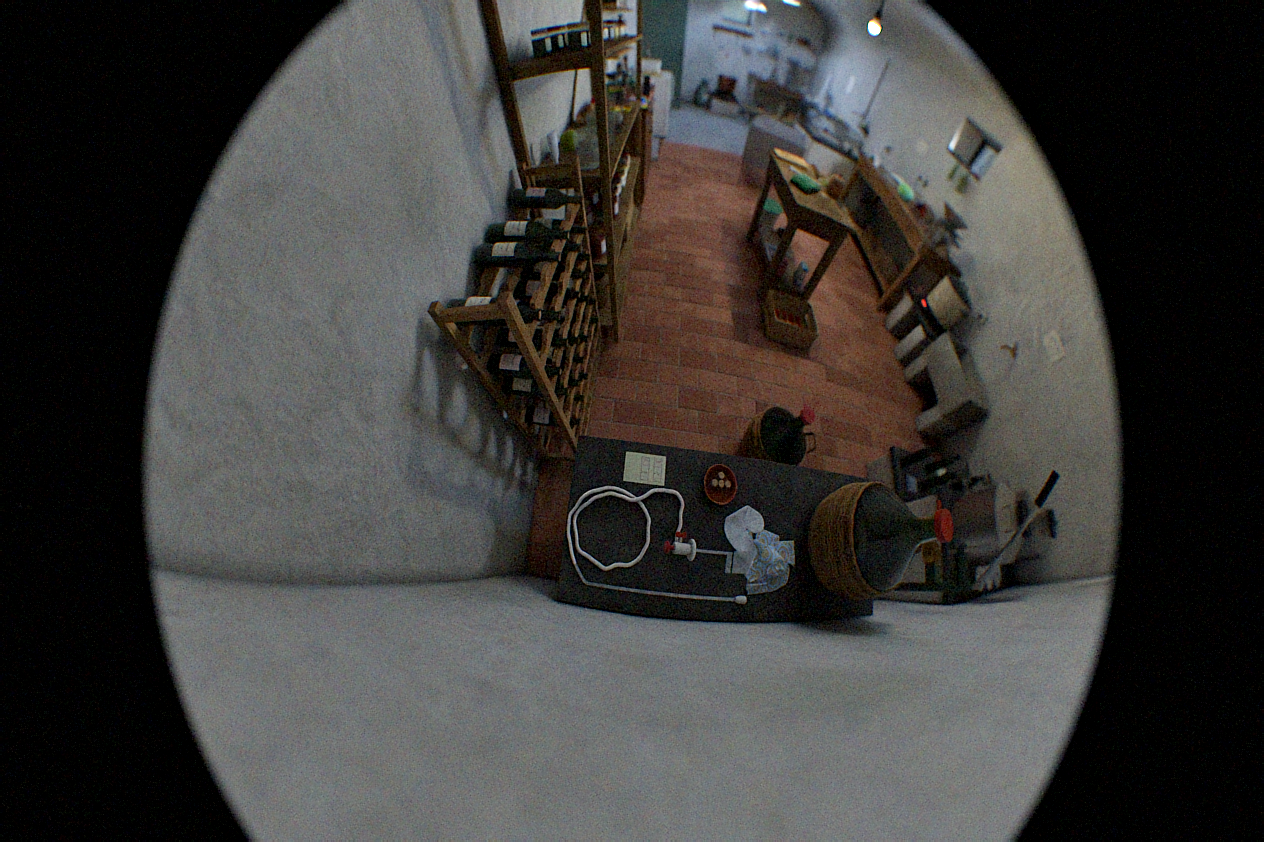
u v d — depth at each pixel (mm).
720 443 1606
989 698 124
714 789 160
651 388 1694
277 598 183
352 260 298
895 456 1277
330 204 206
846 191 2066
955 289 1069
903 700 221
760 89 2936
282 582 223
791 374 1740
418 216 425
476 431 885
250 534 167
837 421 1656
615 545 929
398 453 530
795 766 172
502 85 473
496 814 109
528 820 113
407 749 128
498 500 1099
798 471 993
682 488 977
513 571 1295
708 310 1864
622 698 318
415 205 403
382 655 233
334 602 283
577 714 263
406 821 74
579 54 428
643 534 939
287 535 240
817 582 886
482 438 931
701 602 881
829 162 1952
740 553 899
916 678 264
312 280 227
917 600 972
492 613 577
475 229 650
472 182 561
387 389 471
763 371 1738
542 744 198
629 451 1010
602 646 522
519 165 708
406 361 517
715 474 981
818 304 1939
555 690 308
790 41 1866
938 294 1247
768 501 964
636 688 353
